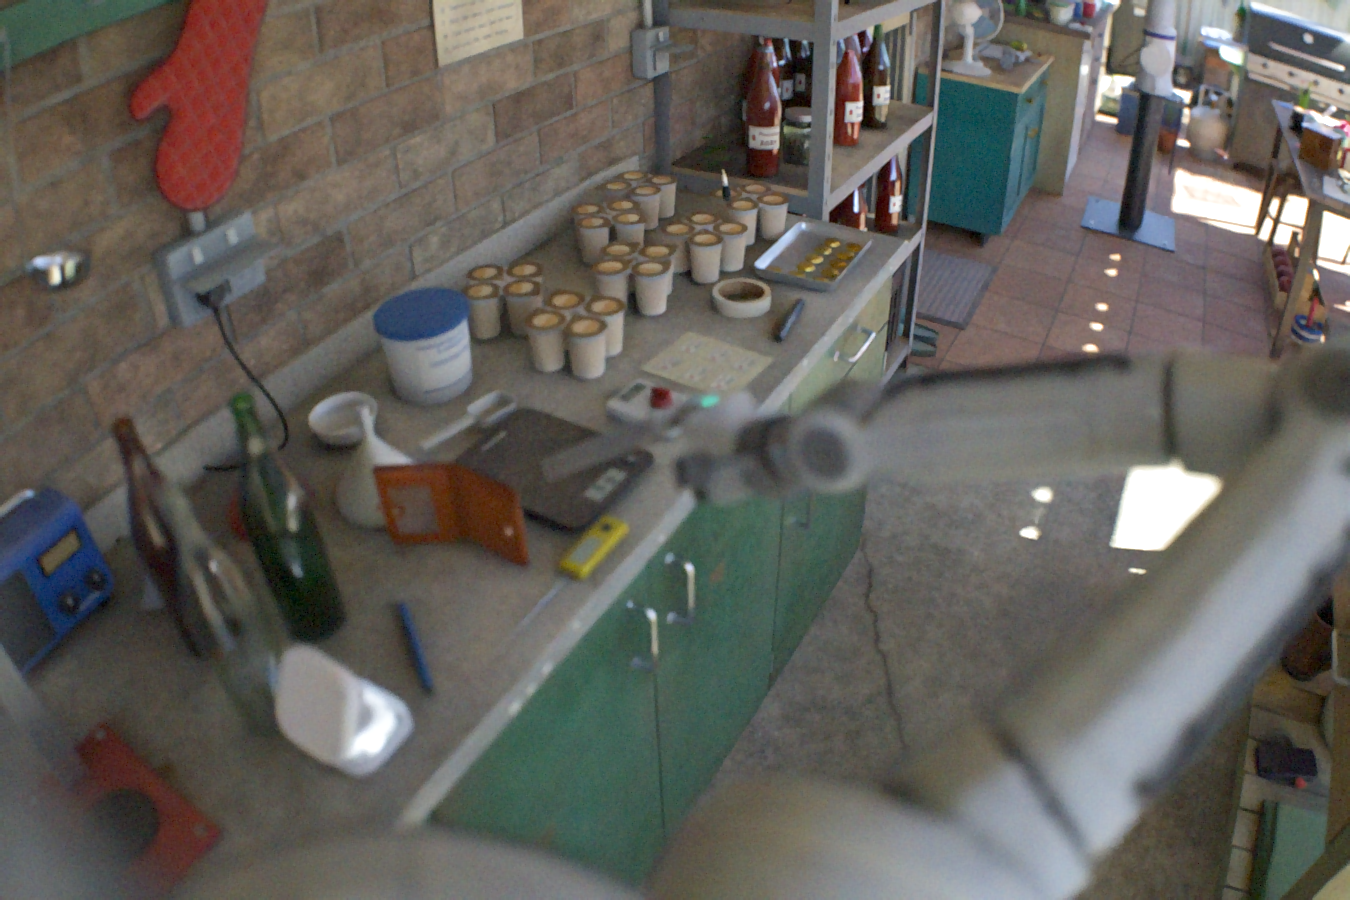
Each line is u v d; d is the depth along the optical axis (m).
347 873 0.324
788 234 1.700
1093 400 0.549
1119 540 2.361
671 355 1.386
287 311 1.254
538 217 1.689
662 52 1.814
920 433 0.620
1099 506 2.477
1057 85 4.107
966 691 1.983
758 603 1.613
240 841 0.733
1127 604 0.434
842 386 0.688
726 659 1.549
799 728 1.923
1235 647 0.401
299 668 0.772
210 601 0.980
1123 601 0.440
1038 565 2.297
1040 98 3.963
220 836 0.731
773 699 1.988
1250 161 4.943
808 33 1.688
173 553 1.007
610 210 1.656
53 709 0.832
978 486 2.558
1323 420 0.425
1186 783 1.727
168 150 0.915
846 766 1.839
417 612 0.976
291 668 0.776
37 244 0.850
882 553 2.351
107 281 0.958
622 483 1.121
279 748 0.822
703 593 1.353
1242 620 0.403
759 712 1.960
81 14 0.771
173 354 1.086
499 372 1.359
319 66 1.144
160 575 0.975
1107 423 0.543
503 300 1.541
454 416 1.270
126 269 0.979
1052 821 0.383
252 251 1.070
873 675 2.033
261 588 0.999
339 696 0.752
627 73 1.821
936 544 2.372
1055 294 3.515
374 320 1.245
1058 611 2.164
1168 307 3.463
